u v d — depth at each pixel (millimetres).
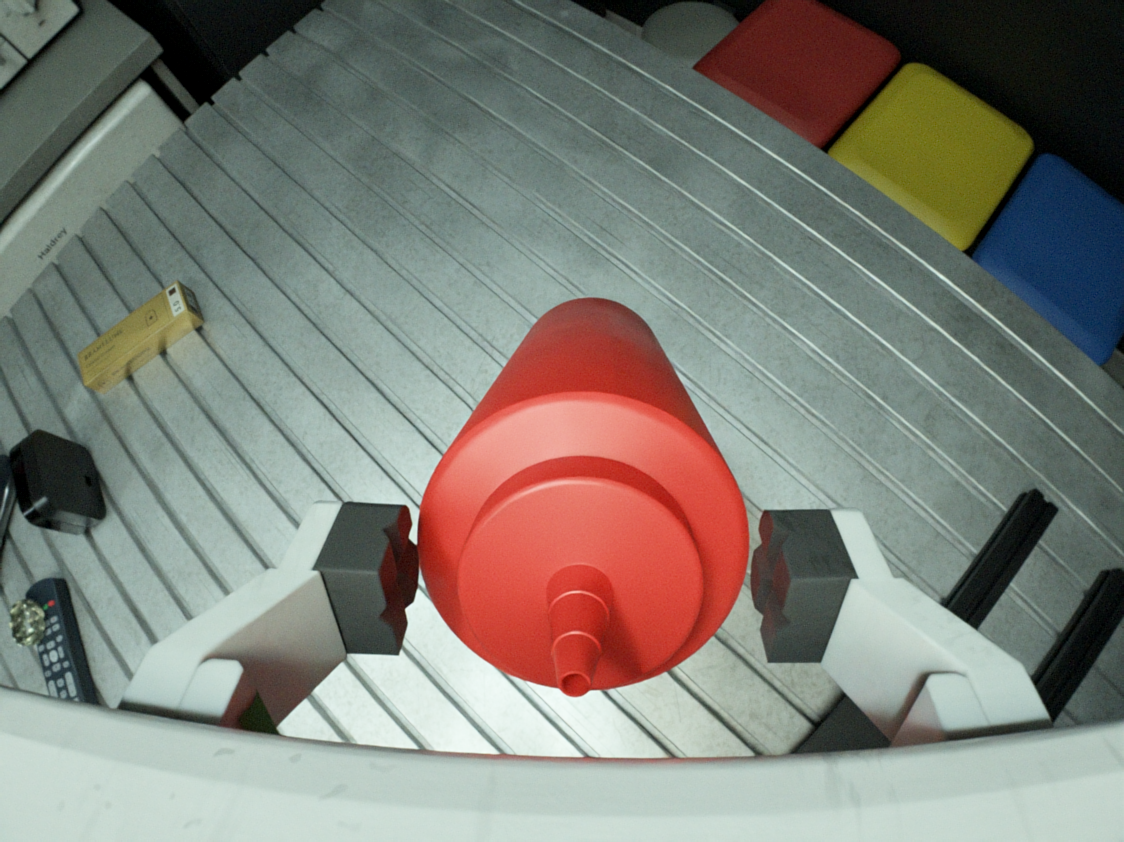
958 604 498
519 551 96
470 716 565
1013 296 590
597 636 84
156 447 663
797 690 526
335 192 718
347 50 781
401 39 773
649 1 1589
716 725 527
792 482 573
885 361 590
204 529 631
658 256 646
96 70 795
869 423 577
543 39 743
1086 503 530
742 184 660
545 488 93
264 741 57
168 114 898
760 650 539
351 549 91
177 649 74
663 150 679
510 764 56
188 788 51
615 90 708
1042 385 564
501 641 101
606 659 101
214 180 751
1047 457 546
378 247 704
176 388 678
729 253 638
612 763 56
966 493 549
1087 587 511
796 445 581
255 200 747
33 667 615
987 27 988
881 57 1132
